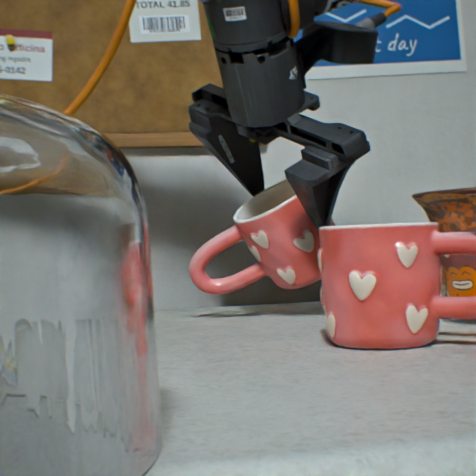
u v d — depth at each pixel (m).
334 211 0.952
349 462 0.257
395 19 0.965
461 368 0.407
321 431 0.287
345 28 0.634
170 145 0.898
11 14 0.869
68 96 0.881
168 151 0.912
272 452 0.261
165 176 0.911
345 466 0.256
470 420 0.295
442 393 0.346
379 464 0.258
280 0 0.563
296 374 0.409
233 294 0.927
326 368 0.424
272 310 0.778
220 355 0.487
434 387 0.360
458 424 0.290
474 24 0.989
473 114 0.988
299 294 0.943
